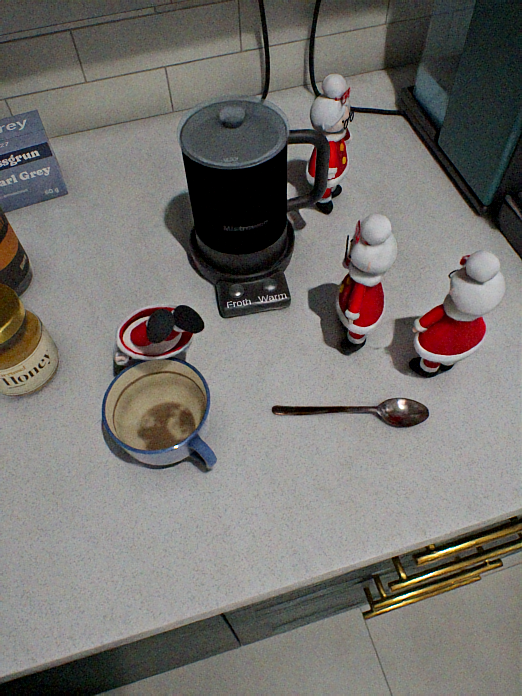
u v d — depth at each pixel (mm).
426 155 692
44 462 489
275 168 479
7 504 469
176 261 611
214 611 428
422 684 1160
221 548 444
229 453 488
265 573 433
